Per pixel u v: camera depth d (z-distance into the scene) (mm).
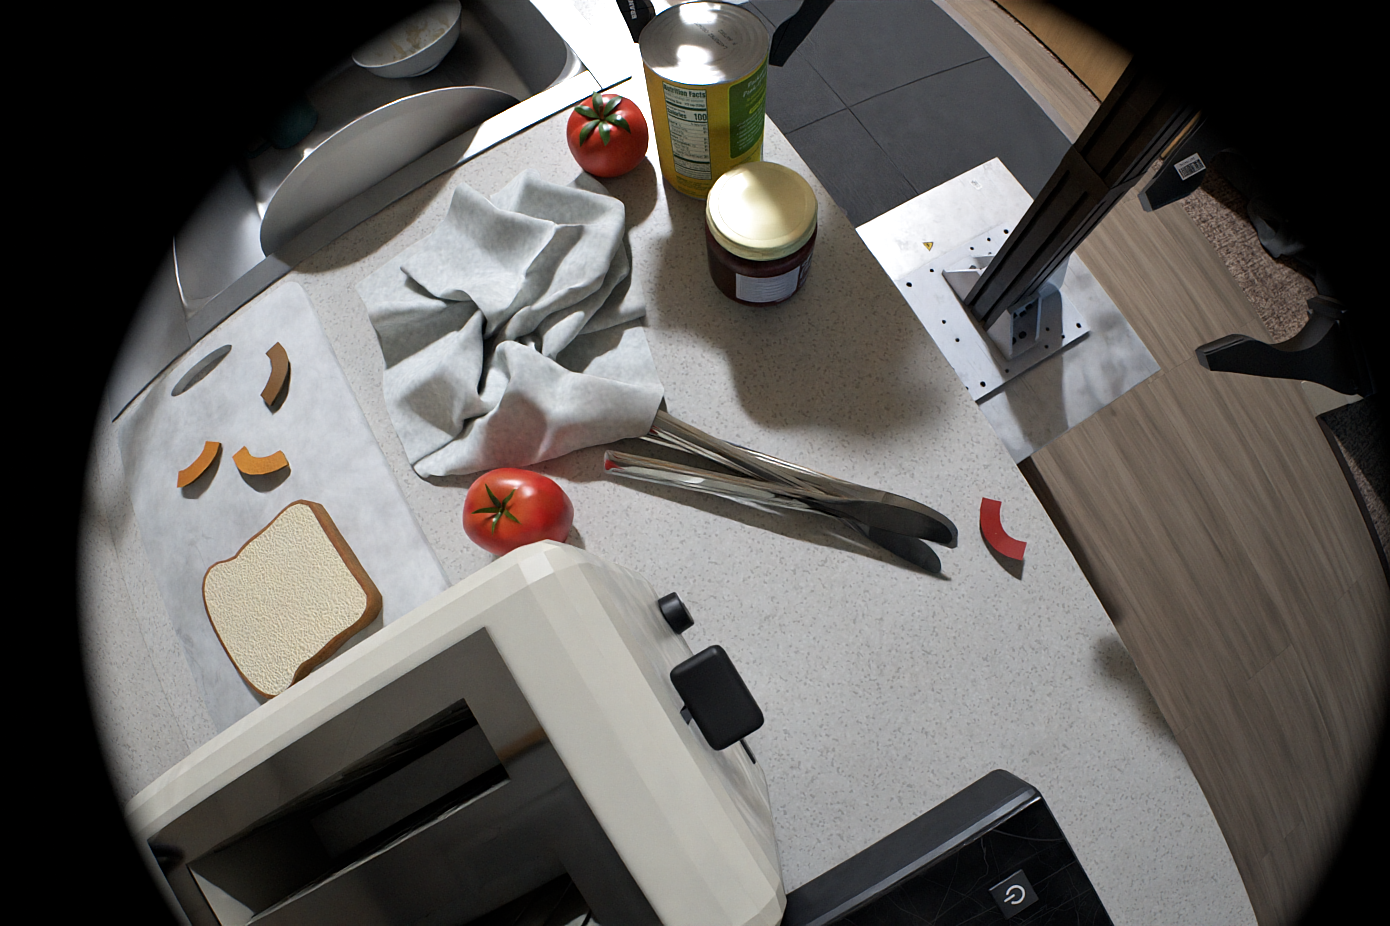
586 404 352
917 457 379
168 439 371
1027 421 832
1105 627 372
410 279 386
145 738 329
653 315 385
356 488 368
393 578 364
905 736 367
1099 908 296
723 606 372
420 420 374
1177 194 212
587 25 401
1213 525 1300
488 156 394
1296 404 1323
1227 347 233
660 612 313
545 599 188
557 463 378
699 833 184
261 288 386
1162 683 1274
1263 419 1319
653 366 381
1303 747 1262
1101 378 837
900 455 379
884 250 850
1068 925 296
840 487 371
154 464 370
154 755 330
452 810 203
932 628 371
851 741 367
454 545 375
